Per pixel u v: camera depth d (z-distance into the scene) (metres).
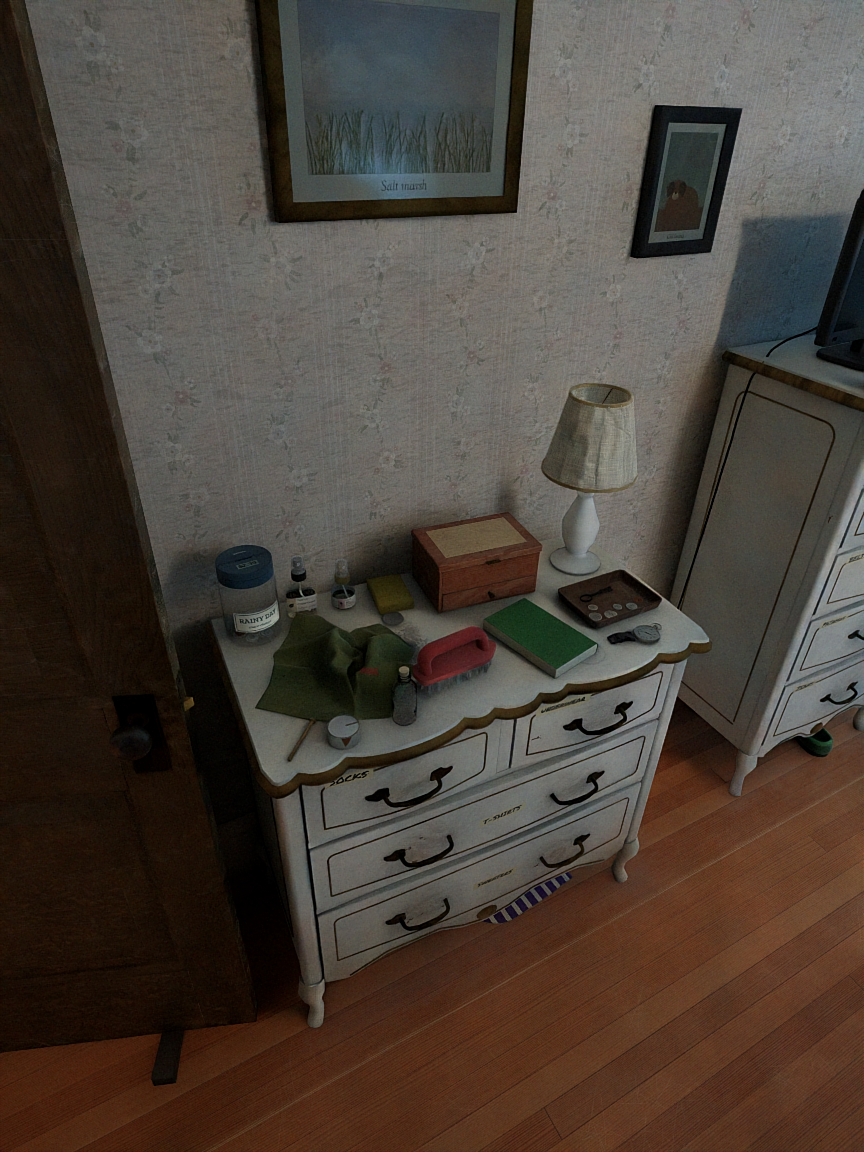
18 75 0.576
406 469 1.398
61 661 0.910
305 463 1.285
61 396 0.720
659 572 1.984
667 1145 1.312
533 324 1.371
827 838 1.877
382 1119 1.333
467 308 1.286
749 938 1.644
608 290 1.416
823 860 1.821
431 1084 1.383
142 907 1.210
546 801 1.387
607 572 1.489
